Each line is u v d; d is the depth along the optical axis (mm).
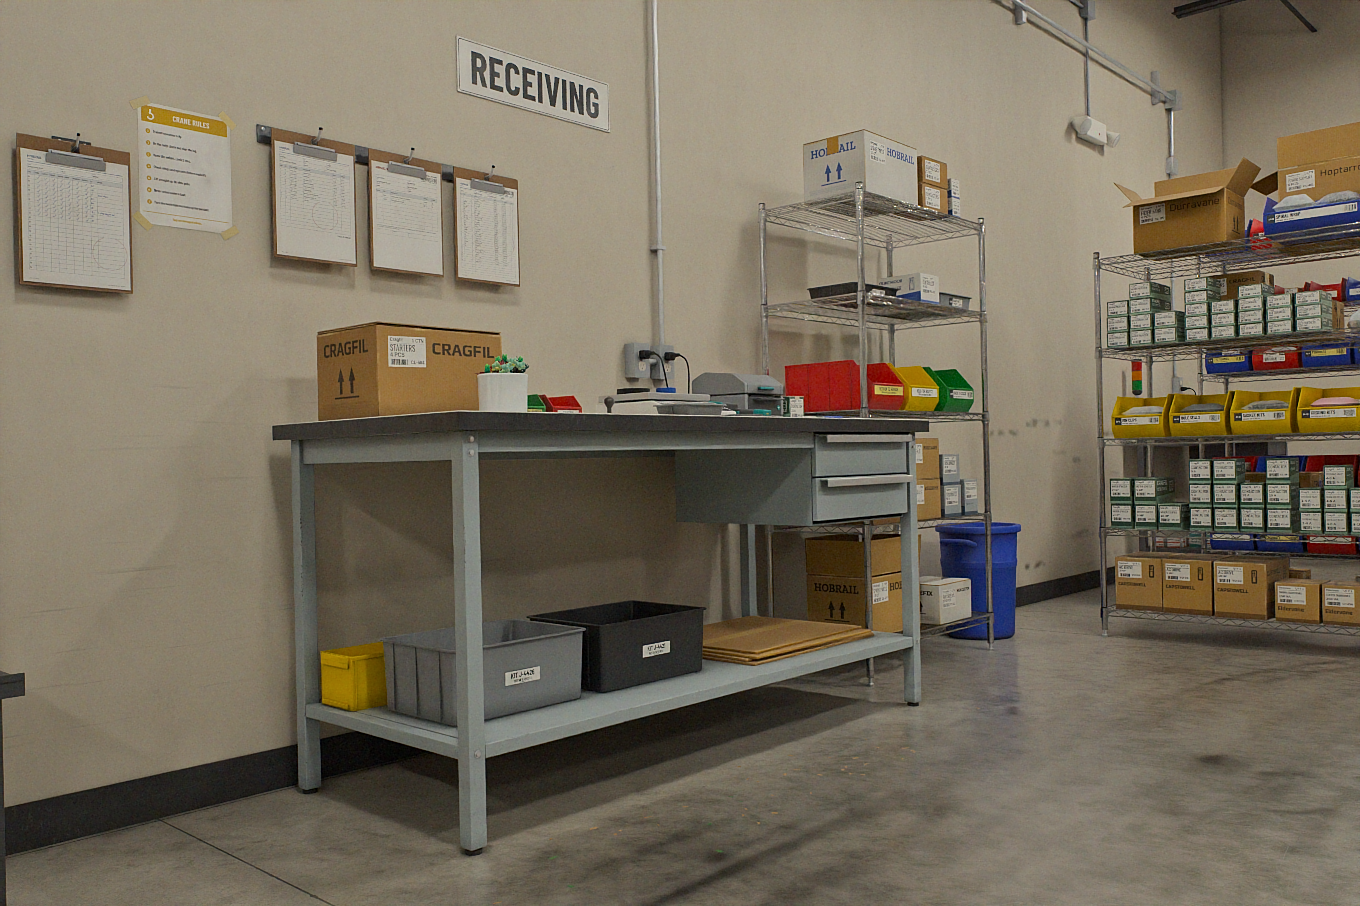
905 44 4973
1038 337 5903
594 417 2467
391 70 3029
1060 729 3167
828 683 3879
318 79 2870
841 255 4580
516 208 3288
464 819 2258
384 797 2664
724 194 4043
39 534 2375
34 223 2354
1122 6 6828
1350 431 4078
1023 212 5799
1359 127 4326
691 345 3899
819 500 3140
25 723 2350
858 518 3394
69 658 2414
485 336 2740
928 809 2483
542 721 2463
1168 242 4525
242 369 2709
